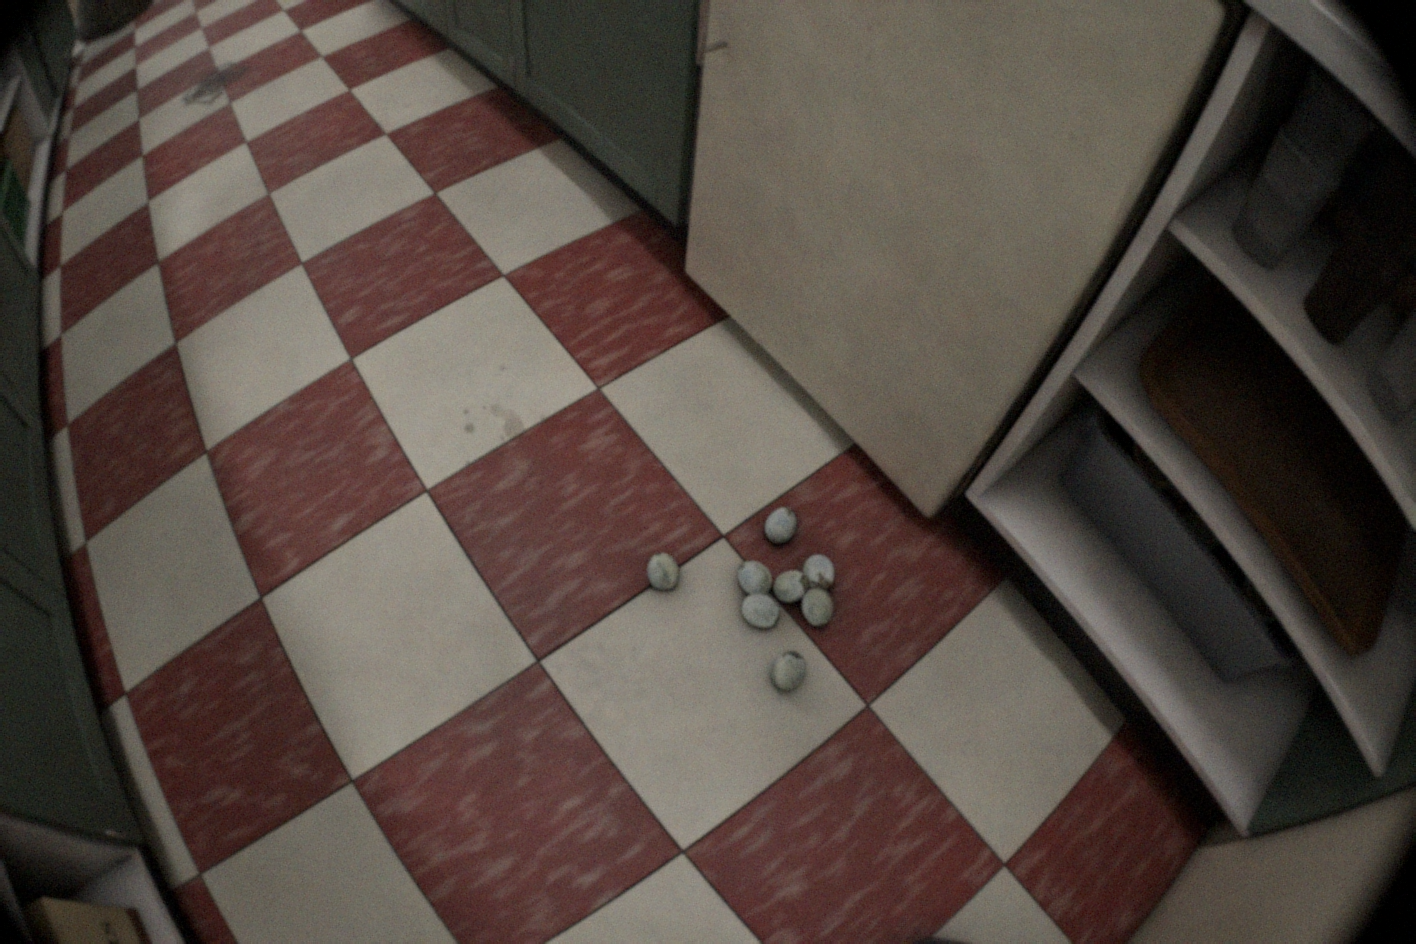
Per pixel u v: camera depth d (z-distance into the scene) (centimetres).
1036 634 100.1
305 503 102.5
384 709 89.0
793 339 107.6
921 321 83.3
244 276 124.9
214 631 91.1
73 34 181.6
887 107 68.7
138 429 106.4
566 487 107.0
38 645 64.6
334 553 99.1
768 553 104.0
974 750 91.4
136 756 79.6
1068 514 93.1
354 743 86.3
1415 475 40.5
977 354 78.4
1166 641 84.4
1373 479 65.5
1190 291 79.5
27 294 100.1
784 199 91.4
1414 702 50.2
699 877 81.9
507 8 118.4
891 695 94.9
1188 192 49.1
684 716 92.2
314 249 128.7
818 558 99.8
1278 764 74.9
